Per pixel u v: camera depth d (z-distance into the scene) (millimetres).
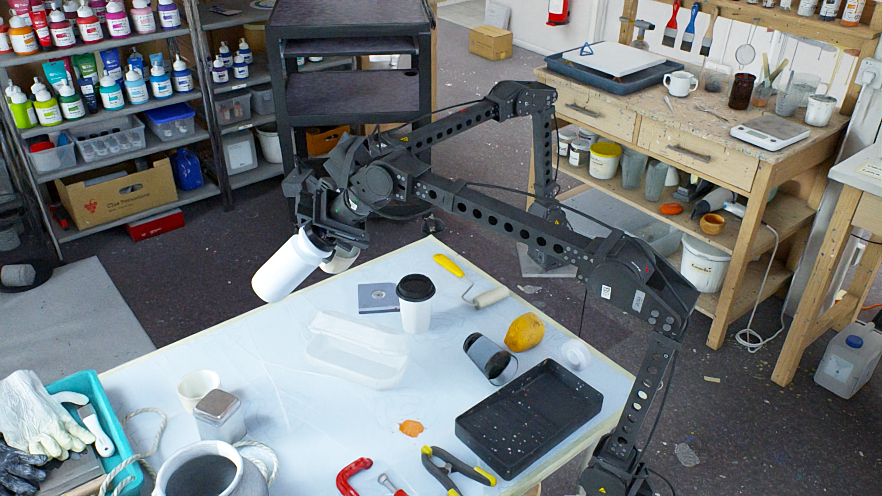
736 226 2603
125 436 1316
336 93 3157
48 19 2938
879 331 2770
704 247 2675
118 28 2877
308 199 1201
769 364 2617
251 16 3201
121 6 3001
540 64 5553
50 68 2911
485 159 4092
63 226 3149
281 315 1717
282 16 2843
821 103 2357
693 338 2742
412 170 1052
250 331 1664
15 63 2681
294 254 1244
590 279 934
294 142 3737
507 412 1425
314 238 1229
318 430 1405
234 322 1691
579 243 950
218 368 1557
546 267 1856
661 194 2812
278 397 1482
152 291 2989
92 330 2766
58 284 3026
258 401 1472
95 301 2925
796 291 2799
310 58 3554
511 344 1572
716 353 2668
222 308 2892
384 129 4060
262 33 3713
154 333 2756
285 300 1765
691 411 2415
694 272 2720
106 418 1406
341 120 2948
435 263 1910
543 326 1604
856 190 2068
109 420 1373
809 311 2326
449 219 3508
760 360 2636
